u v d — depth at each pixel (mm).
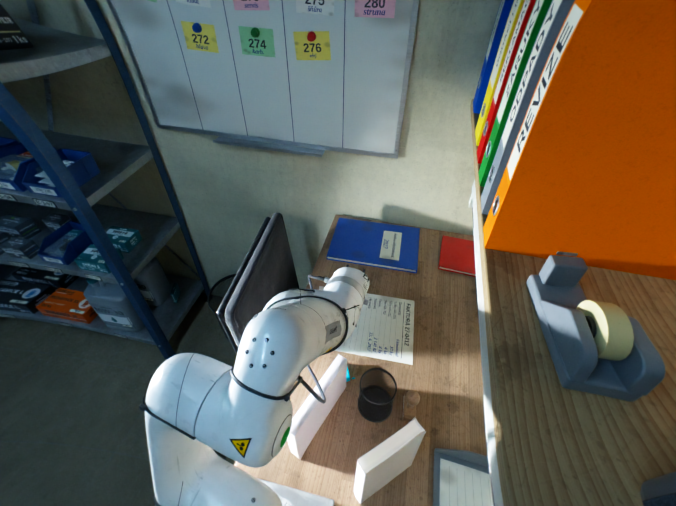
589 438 356
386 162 1221
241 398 361
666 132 395
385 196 1314
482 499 722
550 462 340
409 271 1170
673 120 388
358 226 1319
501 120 588
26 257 1445
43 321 1793
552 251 521
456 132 1098
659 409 382
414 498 724
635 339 364
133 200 1673
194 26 1055
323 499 709
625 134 401
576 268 443
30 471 1463
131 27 1122
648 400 387
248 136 1270
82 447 1492
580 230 488
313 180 1345
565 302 449
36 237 1548
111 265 1306
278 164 1337
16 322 1930
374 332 1001
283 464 765
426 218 1334
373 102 1085
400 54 982
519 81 545
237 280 980
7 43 1000
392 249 1228
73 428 1543
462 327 1017
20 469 1472
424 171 1209
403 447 622
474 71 978
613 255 501
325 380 765
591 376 379
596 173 434
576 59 368
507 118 583
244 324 931
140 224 1613
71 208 1137
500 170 553
